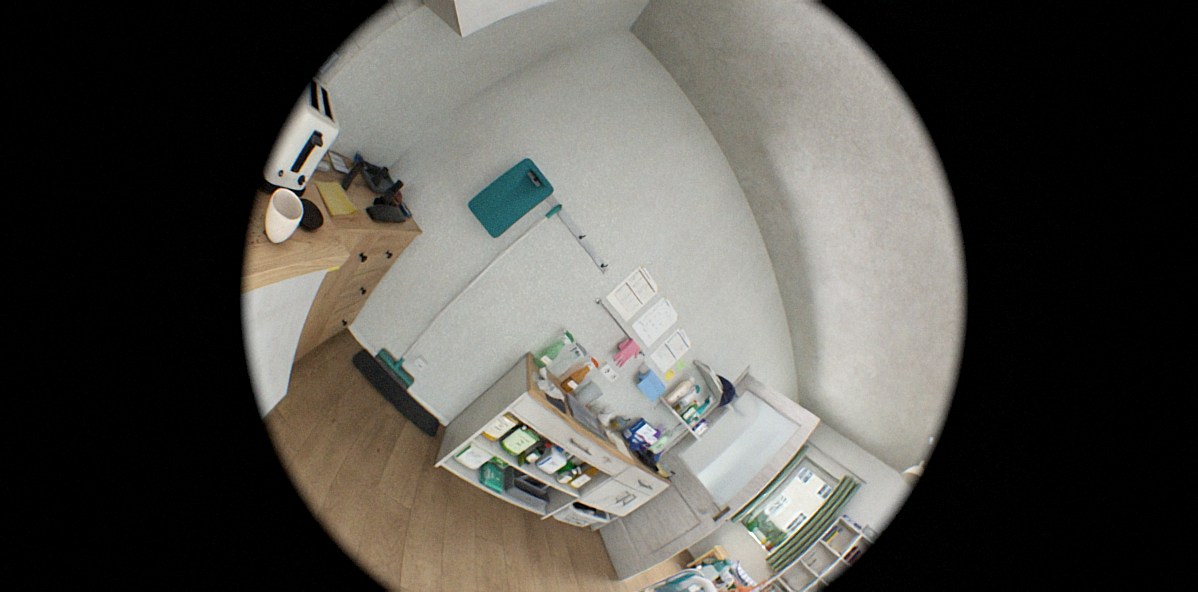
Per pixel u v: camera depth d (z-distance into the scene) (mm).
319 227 252
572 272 1351
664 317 1593
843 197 860
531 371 1163
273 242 120
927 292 489
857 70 280
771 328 2029
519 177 1099
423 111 749
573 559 1045
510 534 935
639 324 1544
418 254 1065
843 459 1694
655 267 1497
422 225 1041
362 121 460
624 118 1231
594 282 1401
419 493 710
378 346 1062
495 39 612
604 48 1063
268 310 142
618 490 1387
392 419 916
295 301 244
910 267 585
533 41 780
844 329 1376
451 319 1195
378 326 1046
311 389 485
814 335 1800
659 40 1003
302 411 369
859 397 1440
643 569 1056
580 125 1173
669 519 1366
